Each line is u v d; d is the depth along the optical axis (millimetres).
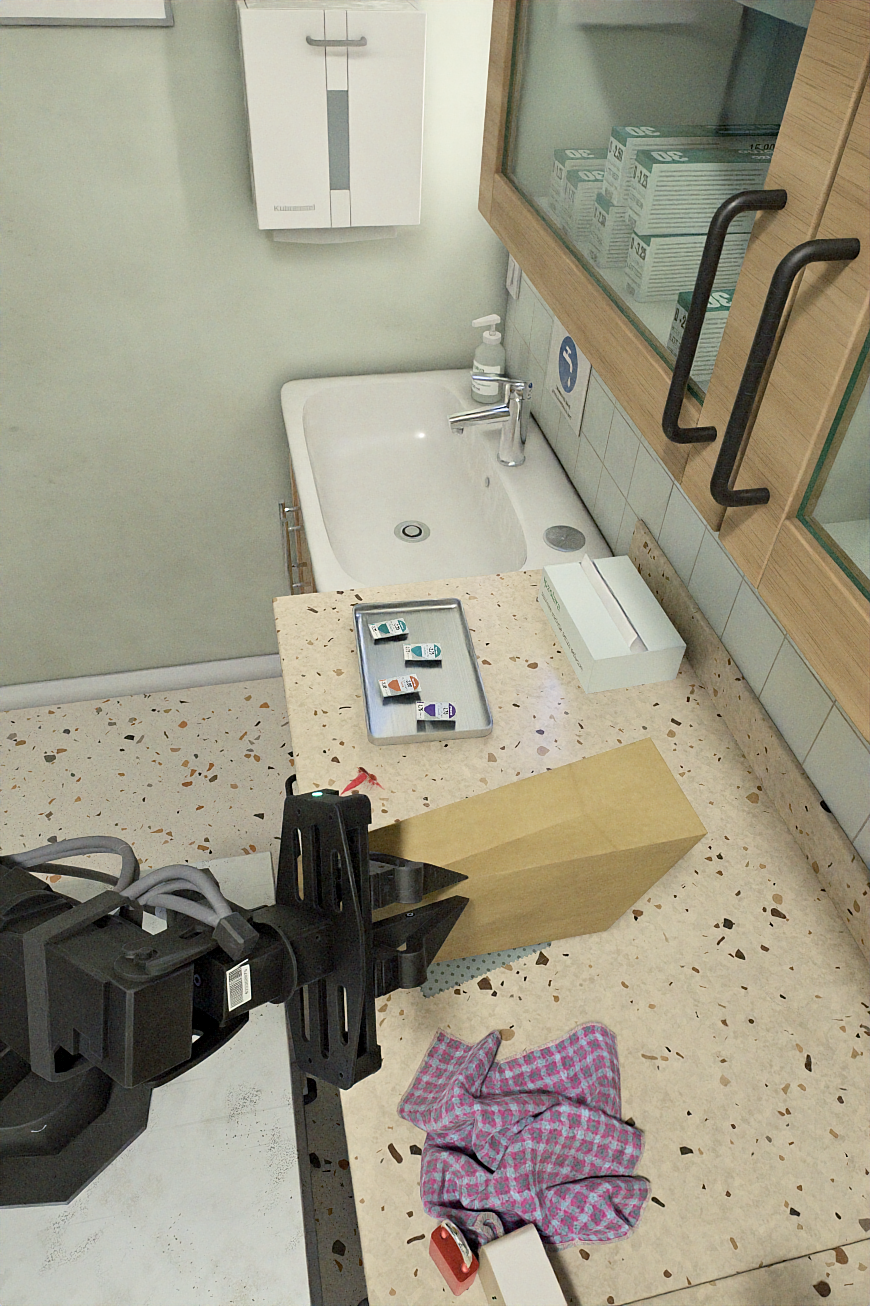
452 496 1738
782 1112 778
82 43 1351
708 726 1100
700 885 938
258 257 1618
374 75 1350
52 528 1908
